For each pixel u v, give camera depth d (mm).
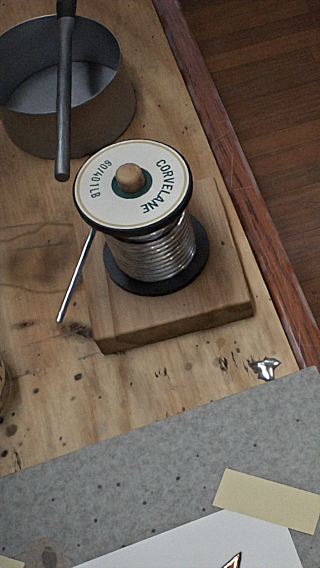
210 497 335
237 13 1758
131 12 506
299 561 321
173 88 472
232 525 329
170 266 371
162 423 352
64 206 429
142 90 472
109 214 333
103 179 342
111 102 432
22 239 419
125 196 337
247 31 1729
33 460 358
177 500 335
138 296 379
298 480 338
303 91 1637
